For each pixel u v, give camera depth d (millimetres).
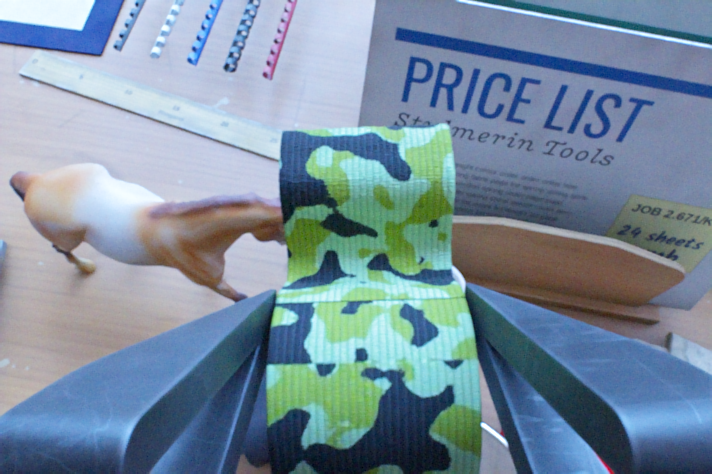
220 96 520
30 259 438
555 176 369
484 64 320
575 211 388
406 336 129
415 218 156
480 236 381
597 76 315
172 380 85
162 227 321
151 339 104
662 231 390
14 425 72
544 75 319
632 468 68
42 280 431
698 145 337
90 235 330
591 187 372
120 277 437
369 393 124
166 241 323
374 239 160
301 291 146
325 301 140
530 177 373
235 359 112
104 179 334
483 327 129
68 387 82
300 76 537
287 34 559
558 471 103
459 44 313
